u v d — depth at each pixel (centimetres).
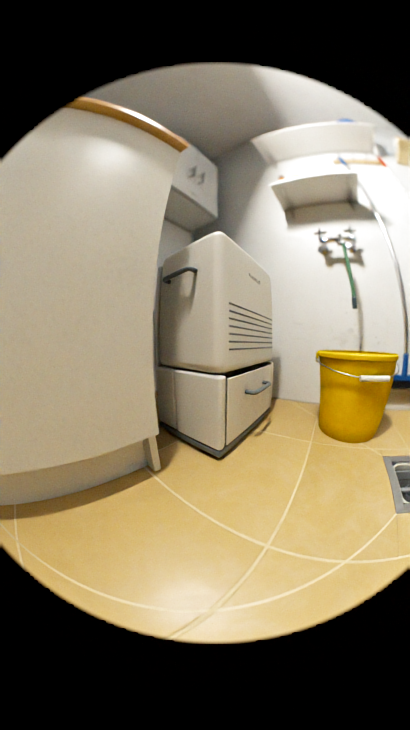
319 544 8.7
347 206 43.0
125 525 13.2
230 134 56.9
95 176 11.5
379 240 37.8
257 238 78.5
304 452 33.3
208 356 33.2
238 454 36.1
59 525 6.8
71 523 8.7
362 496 13.8
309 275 64.3
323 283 60.6
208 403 33.8
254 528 14.9
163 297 42.4
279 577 5.3
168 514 17.6
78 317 16.5
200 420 35.6
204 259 32.8
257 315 45.0
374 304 46.4
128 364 23.2
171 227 89.4
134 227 20.9
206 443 34.9
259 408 49.2
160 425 46.8
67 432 14.6
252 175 72.3
